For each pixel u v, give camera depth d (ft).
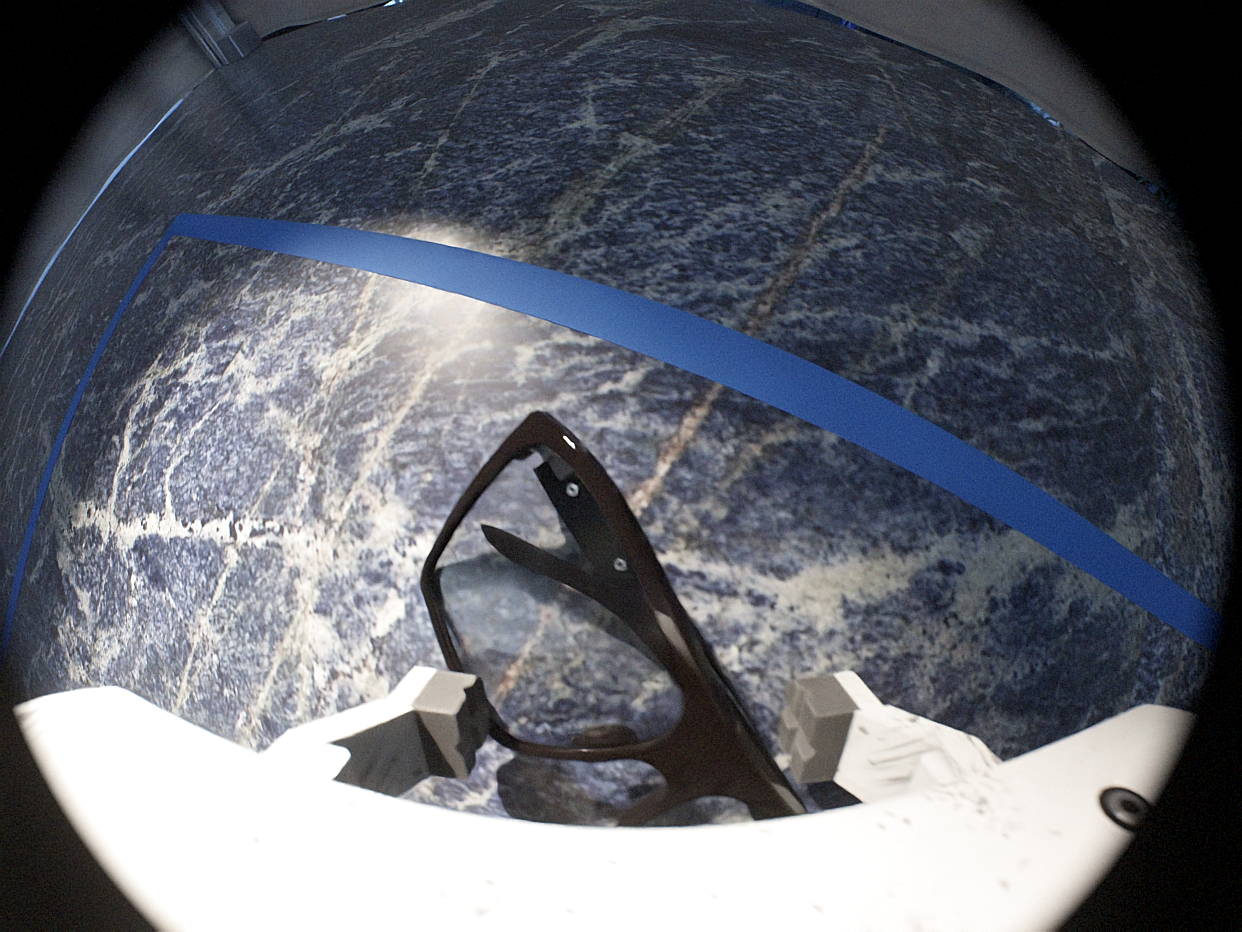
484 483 0.332
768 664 0.338
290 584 0.387
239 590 0.390
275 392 0.444
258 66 0.842
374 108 0.591
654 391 0.400
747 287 0.419
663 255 0.436
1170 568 0.291
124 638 0.389
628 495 0.380
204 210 0.596
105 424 0.488
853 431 0.376
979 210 0.433
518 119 0.523
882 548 0.350
